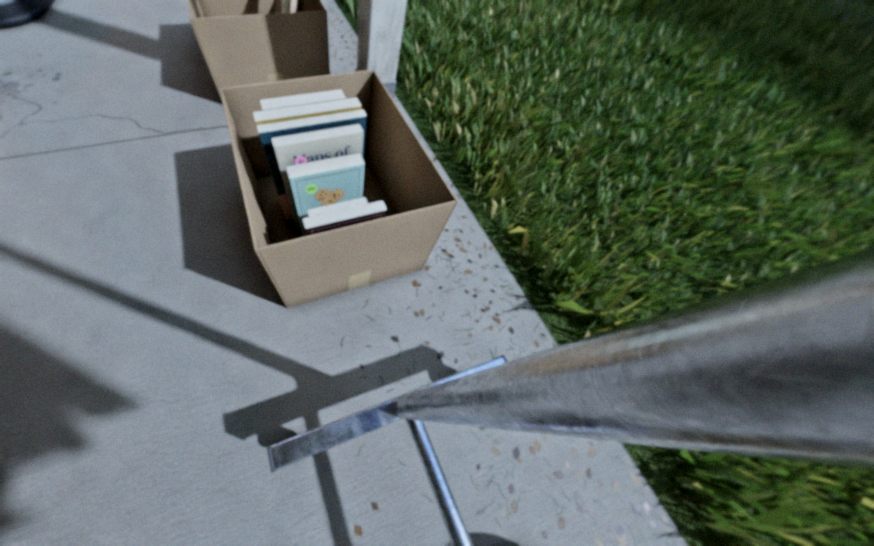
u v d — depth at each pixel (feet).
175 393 1.563
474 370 1.397
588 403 0.243
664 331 0.191
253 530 1.325
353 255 1.502
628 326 0.232
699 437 0.178
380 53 2.227
